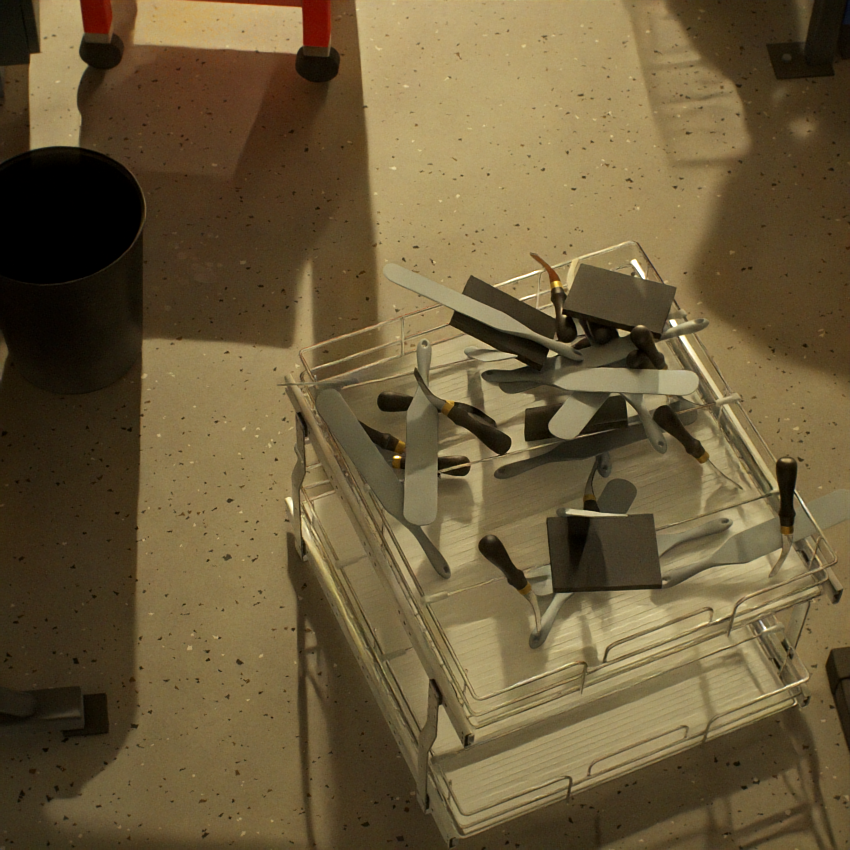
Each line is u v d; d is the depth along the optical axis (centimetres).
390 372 278.1
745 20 361.0
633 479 269.6
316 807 277.2
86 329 299.7
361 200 335.9
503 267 328.9
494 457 262.0
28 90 348.0
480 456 271.0
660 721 281.5
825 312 325.6
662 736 280.3
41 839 273.5
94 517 301.6
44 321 296.6
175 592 295.0
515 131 345.0
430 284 267.6
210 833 274.7
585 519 256.7
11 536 299.4
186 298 324.1
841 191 339.6
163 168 338.9
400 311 323.6
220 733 282.9
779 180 340.5
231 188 336.8
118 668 288.0
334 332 321.1
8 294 293.2
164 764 280.1
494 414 274.7
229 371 316.6
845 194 339.3
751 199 338.1
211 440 309.5
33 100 346.7
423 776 268.9
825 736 284.6
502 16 359.9
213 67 351.7
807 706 287.2
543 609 258.6
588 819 277.1
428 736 261.2
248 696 286.2
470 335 266.5
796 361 320.1
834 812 278.3
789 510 259.1
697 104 349.5
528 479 269.2
